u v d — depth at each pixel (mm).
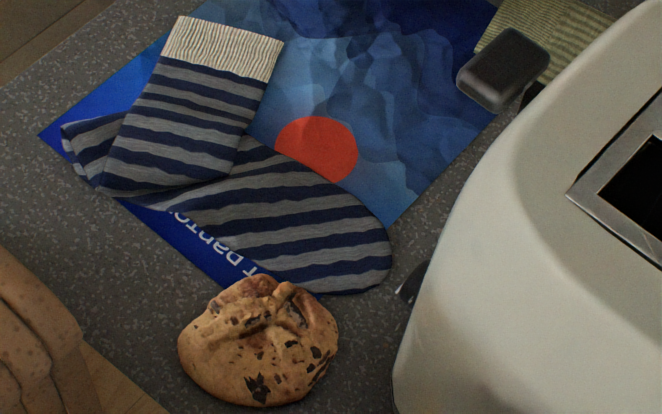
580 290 333
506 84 404
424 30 629
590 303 331
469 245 368
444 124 595
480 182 363
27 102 582
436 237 558
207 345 500
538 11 639
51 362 374
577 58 390
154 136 558
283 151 577
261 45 610
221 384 495
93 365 484
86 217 548
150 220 549
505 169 353
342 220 555
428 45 623
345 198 562
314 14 629
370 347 523
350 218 556
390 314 533
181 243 544
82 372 407
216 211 546
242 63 603
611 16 647
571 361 348
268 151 572
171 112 569
